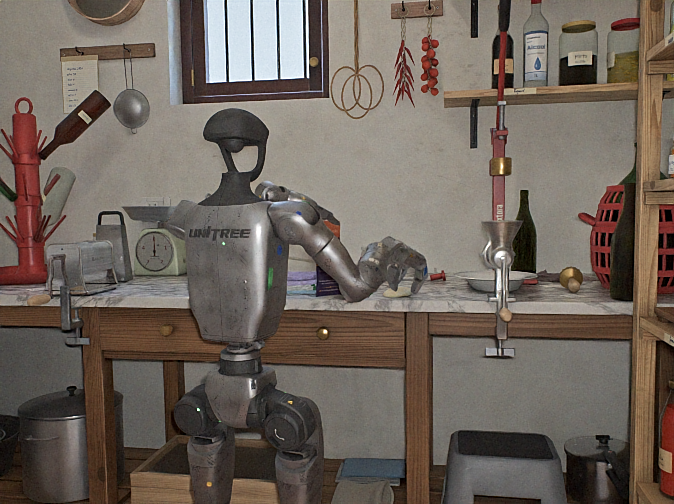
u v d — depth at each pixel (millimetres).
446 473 1897
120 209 2387
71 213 2424
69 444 1971
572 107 2077
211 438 1415
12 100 2430
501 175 1927
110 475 1860
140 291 1795
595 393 2135
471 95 1938
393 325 1648
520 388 2178
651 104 1364
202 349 1747
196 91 2415
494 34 2102
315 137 2235
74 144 2399
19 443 2500
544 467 1714
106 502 1846
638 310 1402
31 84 2411
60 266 1705
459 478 1754
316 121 2230
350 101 2203
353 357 1692
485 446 1827
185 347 1755
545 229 2122
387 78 2175
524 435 1910
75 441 1977
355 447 2298
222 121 1255
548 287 1761
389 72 2172
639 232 1390
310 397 2313
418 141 2173
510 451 1788
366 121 2199
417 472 1675
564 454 2169
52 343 2482
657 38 1352
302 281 1700
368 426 2283
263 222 1243
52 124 2409
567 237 2112
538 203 2120
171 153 2334
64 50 2357
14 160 2094
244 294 1260
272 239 1263
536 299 1542
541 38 1954
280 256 1298
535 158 2110
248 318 1264
